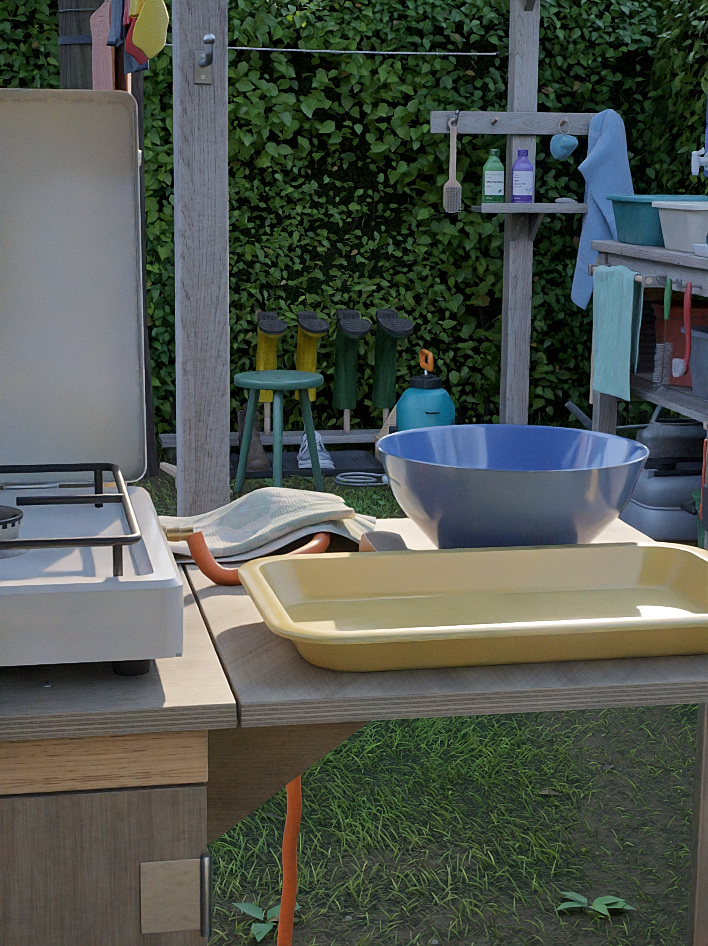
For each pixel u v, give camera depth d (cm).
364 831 274.4
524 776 304.7
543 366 686.6
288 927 152.1
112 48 475.3
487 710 98.5
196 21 262.8
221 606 115.7
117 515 119.7
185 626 110.7
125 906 97.9
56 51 607.0
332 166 664.4
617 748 321.1
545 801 294.4
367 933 243.8
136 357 128.5
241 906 247.9
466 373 682.8
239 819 137.5
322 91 653.0
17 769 95.0
